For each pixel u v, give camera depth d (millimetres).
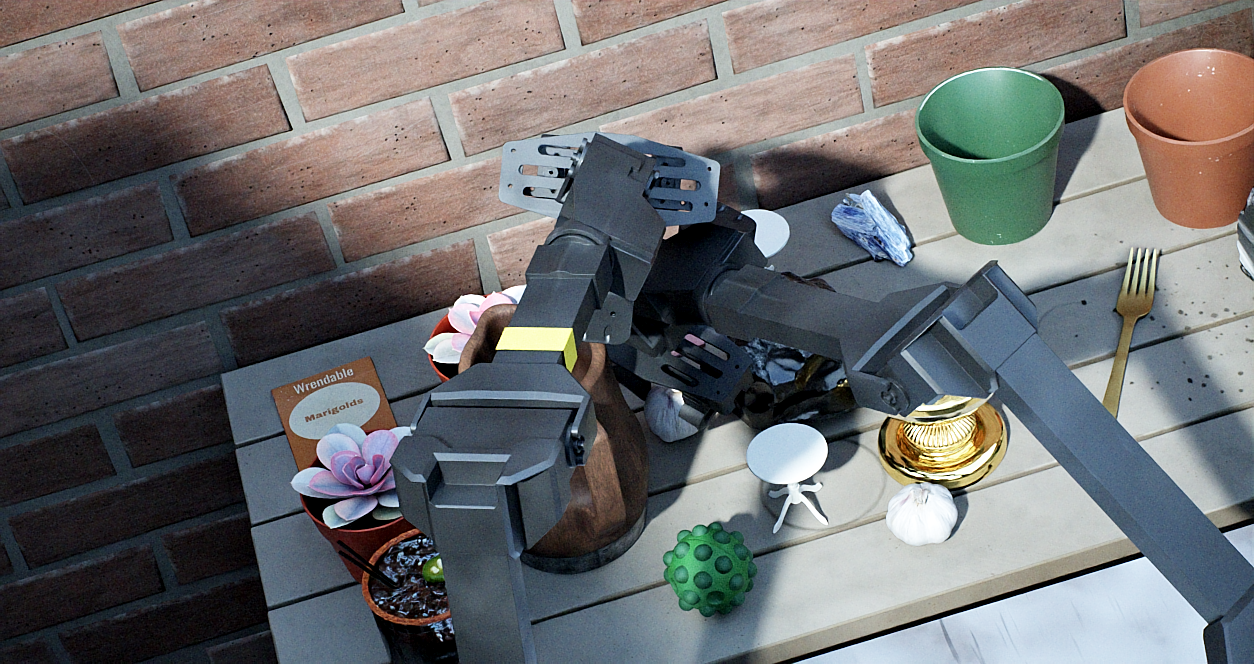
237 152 2438
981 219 2481
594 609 2300
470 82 2447
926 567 2273
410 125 2457
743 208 2599
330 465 2303
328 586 2363
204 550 2705
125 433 2596
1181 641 2137
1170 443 2319
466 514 1755
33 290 2478
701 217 2154
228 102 2401
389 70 2418
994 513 2299
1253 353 2370
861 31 2504
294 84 2407
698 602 2247
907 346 1934
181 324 2537
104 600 2714
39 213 2430
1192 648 2131
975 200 2463
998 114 2523
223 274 2511
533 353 1867
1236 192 2447
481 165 2501
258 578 2744
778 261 2537
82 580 2693
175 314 2527
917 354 1938
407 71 2423
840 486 2346
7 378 2529
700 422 2317
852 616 2252
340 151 2457
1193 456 2305
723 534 2244
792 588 2281
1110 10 2550
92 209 2437
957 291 1968
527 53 2439
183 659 2789
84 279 2480
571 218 1972
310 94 2415
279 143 2440
